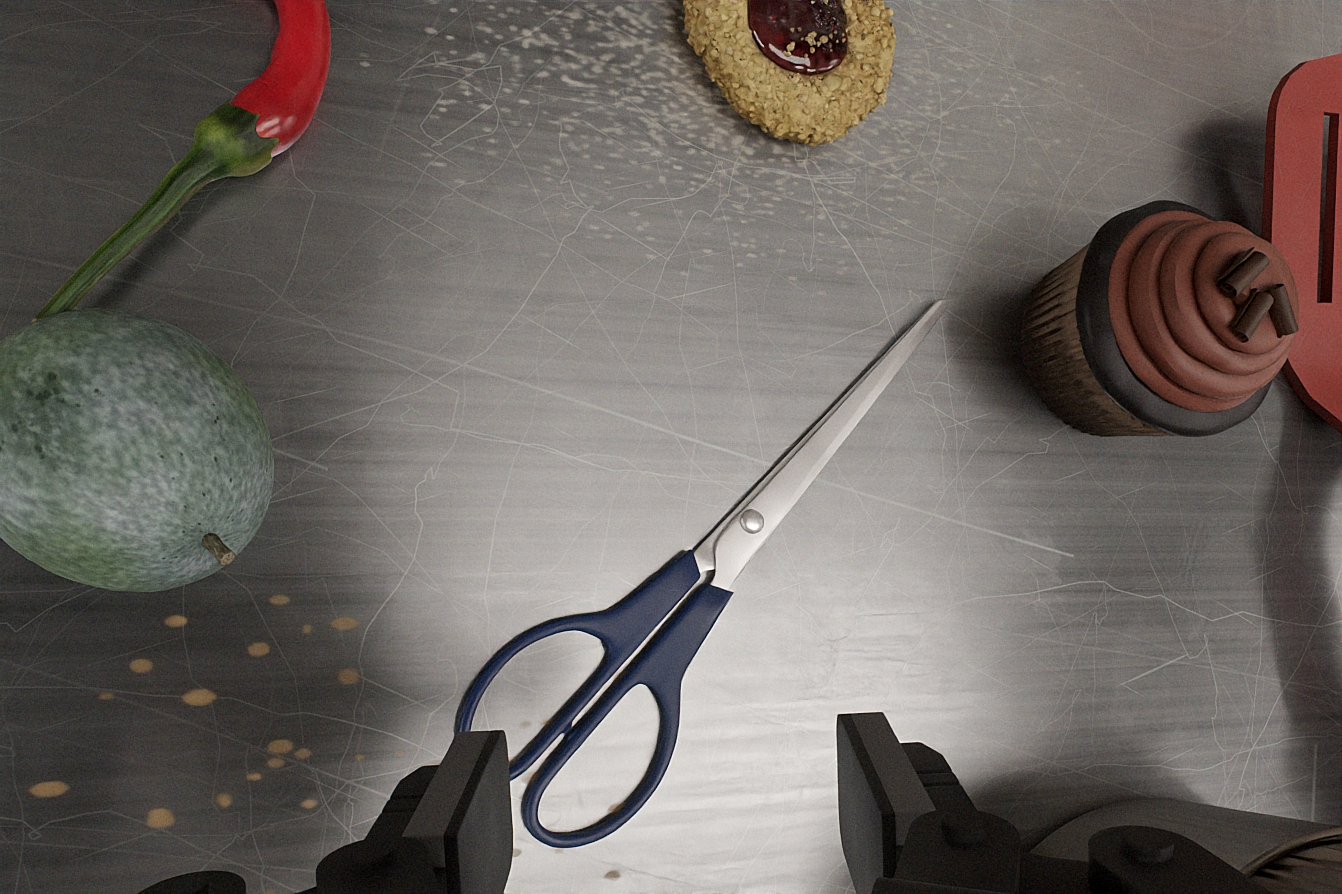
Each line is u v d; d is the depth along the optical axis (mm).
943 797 141
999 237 316
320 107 255
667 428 273
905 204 307
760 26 278
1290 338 275
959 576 296
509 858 163
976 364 307
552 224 271
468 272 262
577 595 260
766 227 291
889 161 307
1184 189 343
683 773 262
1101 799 301
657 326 276
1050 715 299
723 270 285
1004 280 315
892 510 292
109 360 187
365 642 242
